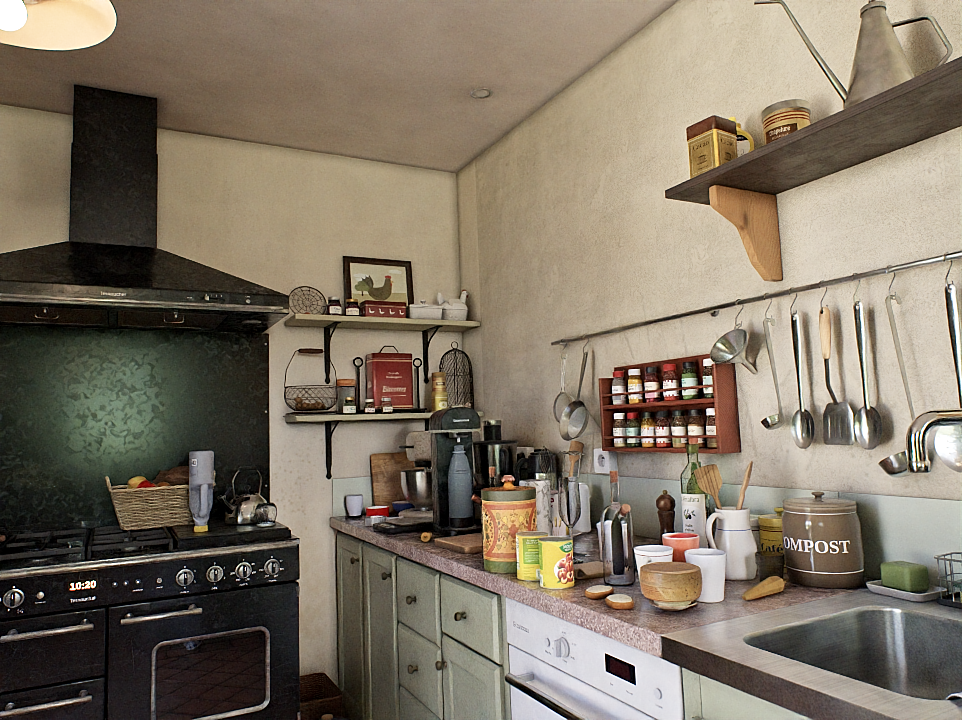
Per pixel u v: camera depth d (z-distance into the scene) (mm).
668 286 2094
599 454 2322
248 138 2927
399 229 3244
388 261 3180
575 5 2078
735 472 1858
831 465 1611
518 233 2879
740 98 1862
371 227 3180
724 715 1099
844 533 1437
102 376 2612
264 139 2943
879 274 1470
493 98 2649
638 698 1269
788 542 1499
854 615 1280
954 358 1338
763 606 1321
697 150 1692
